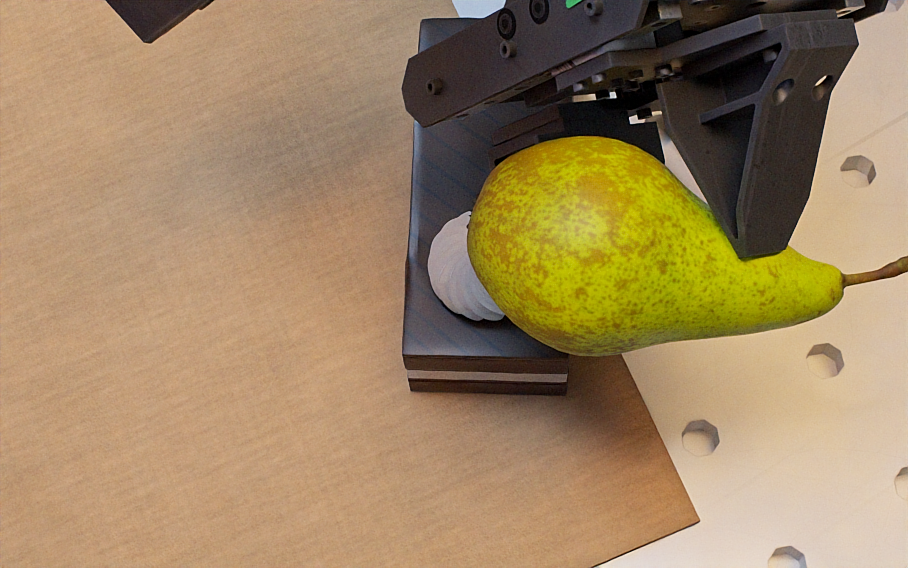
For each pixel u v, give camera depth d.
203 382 0.588
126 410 0.586
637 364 0.588
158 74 0.630
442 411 0.581
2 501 0.577
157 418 0.585
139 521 0.573
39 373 0.592
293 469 0.576
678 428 0.580
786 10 0.470
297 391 0.586
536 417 0.579
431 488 0.572
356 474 0.575
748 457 0.575
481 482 0.572
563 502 0.569
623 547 0.563
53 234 0.610
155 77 0.629
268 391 0.586
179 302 0.599
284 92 0.625
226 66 0.629
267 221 0.608
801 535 0.565
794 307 0.458
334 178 0.612
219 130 0.621
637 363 0.588
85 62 0.633
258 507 0.572
